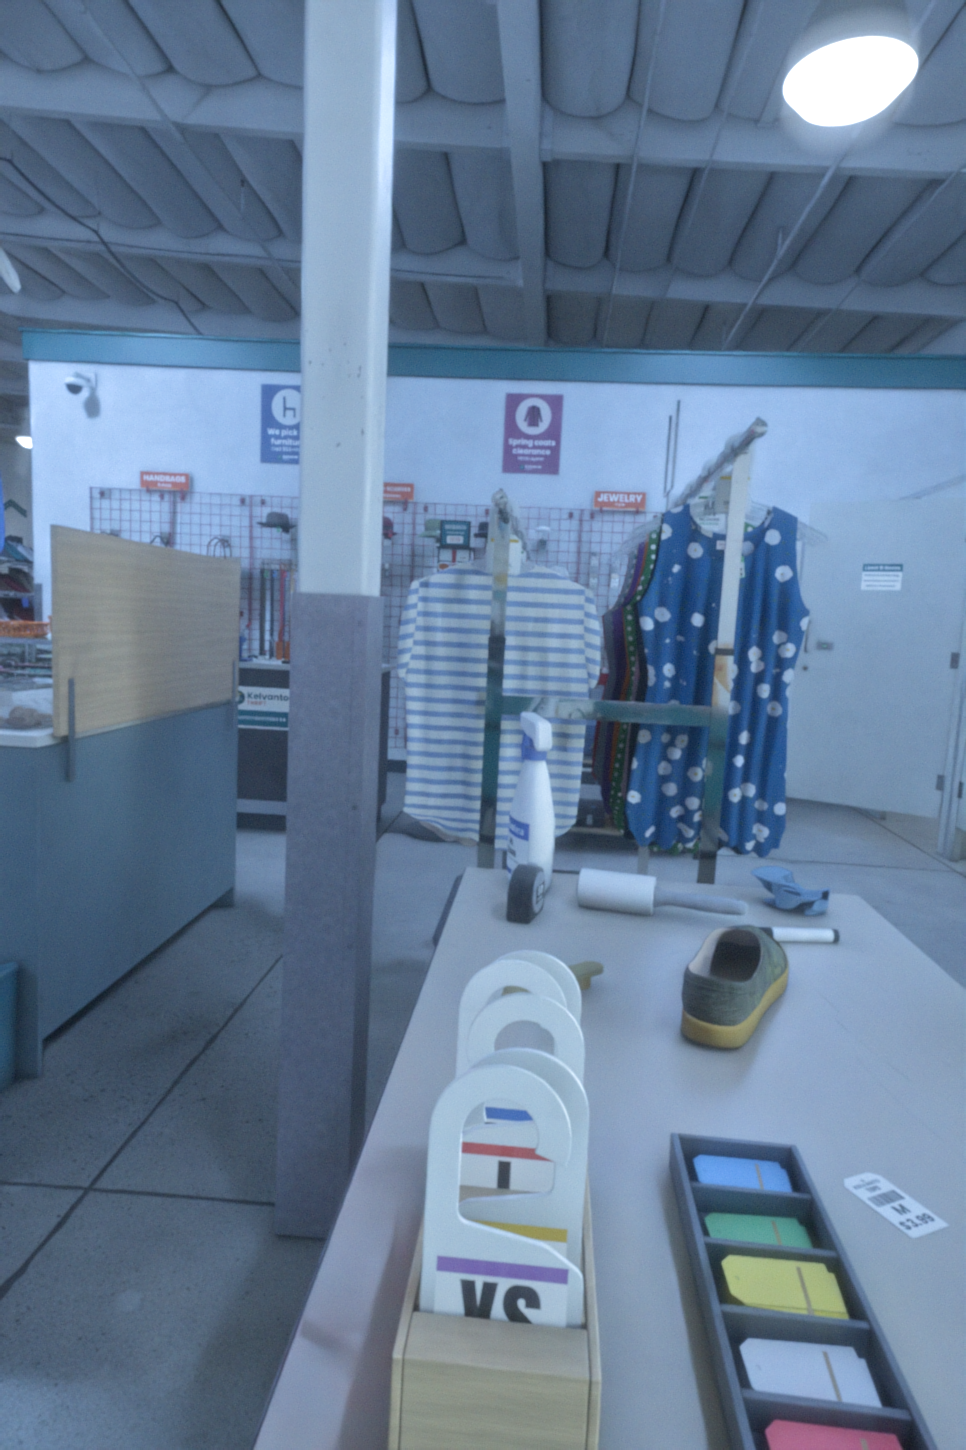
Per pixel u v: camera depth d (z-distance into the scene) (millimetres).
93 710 2293
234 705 3290
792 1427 415
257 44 5745
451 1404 390
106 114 6282
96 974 2441
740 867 4459
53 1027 2244
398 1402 392
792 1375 448
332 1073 1628
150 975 2813
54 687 2133
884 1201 608
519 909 1114
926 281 8254
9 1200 1753
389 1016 2600
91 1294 1528
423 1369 389
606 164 6701
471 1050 495
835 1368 454
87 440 6561
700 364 6145
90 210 8612
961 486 6141
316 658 1539
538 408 6284
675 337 10317
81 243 8769
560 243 8032
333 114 1437
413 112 6125
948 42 5174
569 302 9586
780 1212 571
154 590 2597
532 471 6338
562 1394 386
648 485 6295
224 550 6363
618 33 5283
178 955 2982
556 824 2041
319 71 1432
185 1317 1486
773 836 2007
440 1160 412
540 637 1985
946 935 3596
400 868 4130
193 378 6449
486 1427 390
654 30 4794
